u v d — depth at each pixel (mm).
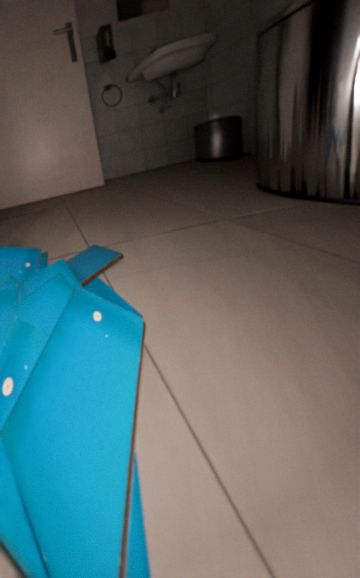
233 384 195
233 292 284
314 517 138
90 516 112
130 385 152
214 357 216
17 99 1011
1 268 368
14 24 953
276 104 510
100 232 544
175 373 209
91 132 1070
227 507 144
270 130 535
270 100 522
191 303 279
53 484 126
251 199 558
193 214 535
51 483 126
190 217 521
